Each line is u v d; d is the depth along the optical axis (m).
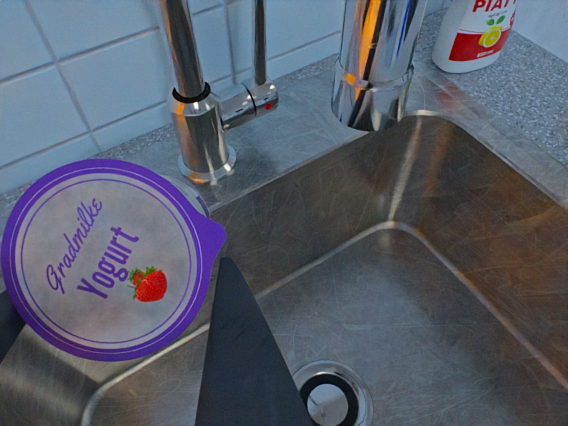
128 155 0.423
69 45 0.353
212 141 0.372
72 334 0.152
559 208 0.388
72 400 0.431
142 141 0.438
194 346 0.491
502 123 0.440
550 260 0.419
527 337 0.485
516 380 0.465
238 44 0.442
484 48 0.469
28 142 0.390
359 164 0.469
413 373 0.471
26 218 0.147
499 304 0.501
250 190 0.400
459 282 0.532
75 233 0.148
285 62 0.493
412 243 0.564
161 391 0.463
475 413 0.447
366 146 0.454
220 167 0.400
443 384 0.464
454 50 0.467
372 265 0.546
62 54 0.355
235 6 0.411
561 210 0.388
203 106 0.345
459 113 0.451
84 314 0.151
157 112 0.444
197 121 0.350
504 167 0.420
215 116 0.357
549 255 0.417
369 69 0.132
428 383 0.464
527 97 0.468
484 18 0.441
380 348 0.487
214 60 0.439
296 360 0.480
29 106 0.368
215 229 0.149
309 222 0.488
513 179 0.417
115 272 0.150
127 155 0.427
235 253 0.448
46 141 0.399
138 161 0.418
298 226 0.481
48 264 0.149
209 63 0.438
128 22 0.366
